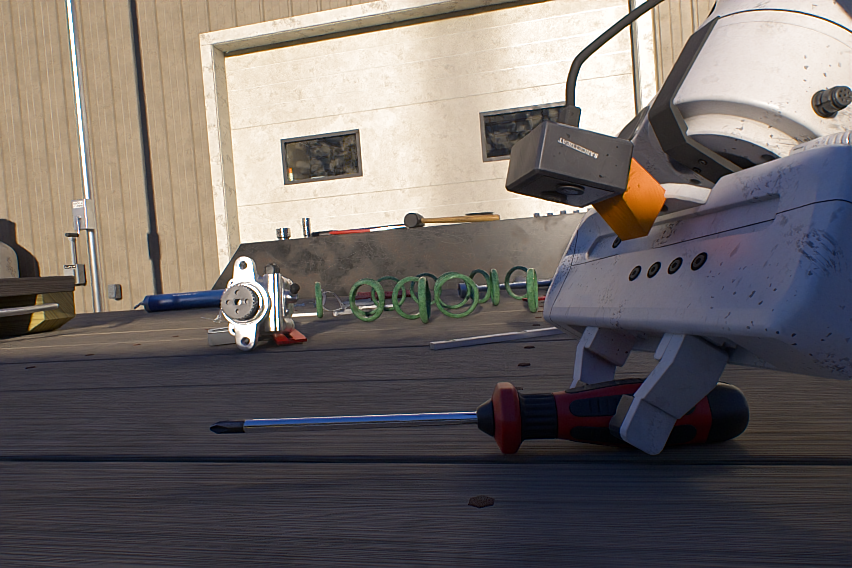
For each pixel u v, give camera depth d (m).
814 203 0.185
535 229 1.951
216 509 0.230
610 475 0.234
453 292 1.734
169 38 4.549
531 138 0.253
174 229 4.608
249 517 0.220
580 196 0.264
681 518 0.193
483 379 0.439
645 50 3.745
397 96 4.312
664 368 0.227
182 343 0.873
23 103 4.889
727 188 0.237
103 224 4.767
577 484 0.228
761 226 0.209
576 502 0.211
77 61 3.896
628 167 0.247
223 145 4.514
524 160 0.257
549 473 0.241
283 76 4.509
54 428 0.386
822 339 0.172
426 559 0.179
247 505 0.232
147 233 4.661
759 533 0.179
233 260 2.211
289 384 0.478
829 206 0.180
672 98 0.268
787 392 0.337
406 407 0.371
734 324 0.192
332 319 1.098
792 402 0.316
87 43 4.720
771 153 0.250
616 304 0.273
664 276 0.247
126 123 4.673
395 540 0.193
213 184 4.493
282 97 4.519
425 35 4.243
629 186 0.255
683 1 3.706
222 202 4.482
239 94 4.601
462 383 0.431
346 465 0.270
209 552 0.194
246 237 4.646
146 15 4.585
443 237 2.023
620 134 0.347
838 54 0.241
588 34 3.989
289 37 4.415
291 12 4.297
